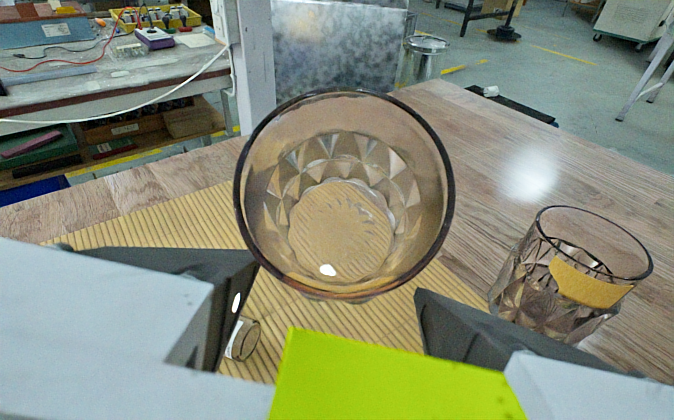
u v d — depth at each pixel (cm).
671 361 26.5
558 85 322.5
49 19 114.2
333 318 27.4
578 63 375.3
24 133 144.5
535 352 7.8
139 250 8.7
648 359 26.5
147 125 150.7
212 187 39.0
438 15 516.1
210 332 7.3
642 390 6.6
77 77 99.0
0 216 34.5
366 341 26.1
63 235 32.5
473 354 8.4
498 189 42.1
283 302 28.3
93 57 111.4
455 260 33.1
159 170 41.6
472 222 37.3
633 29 409.2
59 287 5.6
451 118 56.0
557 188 42.8
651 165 223.0
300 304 28.2
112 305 5.5
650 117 278.8
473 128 53.7
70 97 90.8
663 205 41.3
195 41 127.7
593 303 21.8
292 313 27.5
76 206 36.2
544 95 302.6
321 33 141.4
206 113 152.5
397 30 135.7
